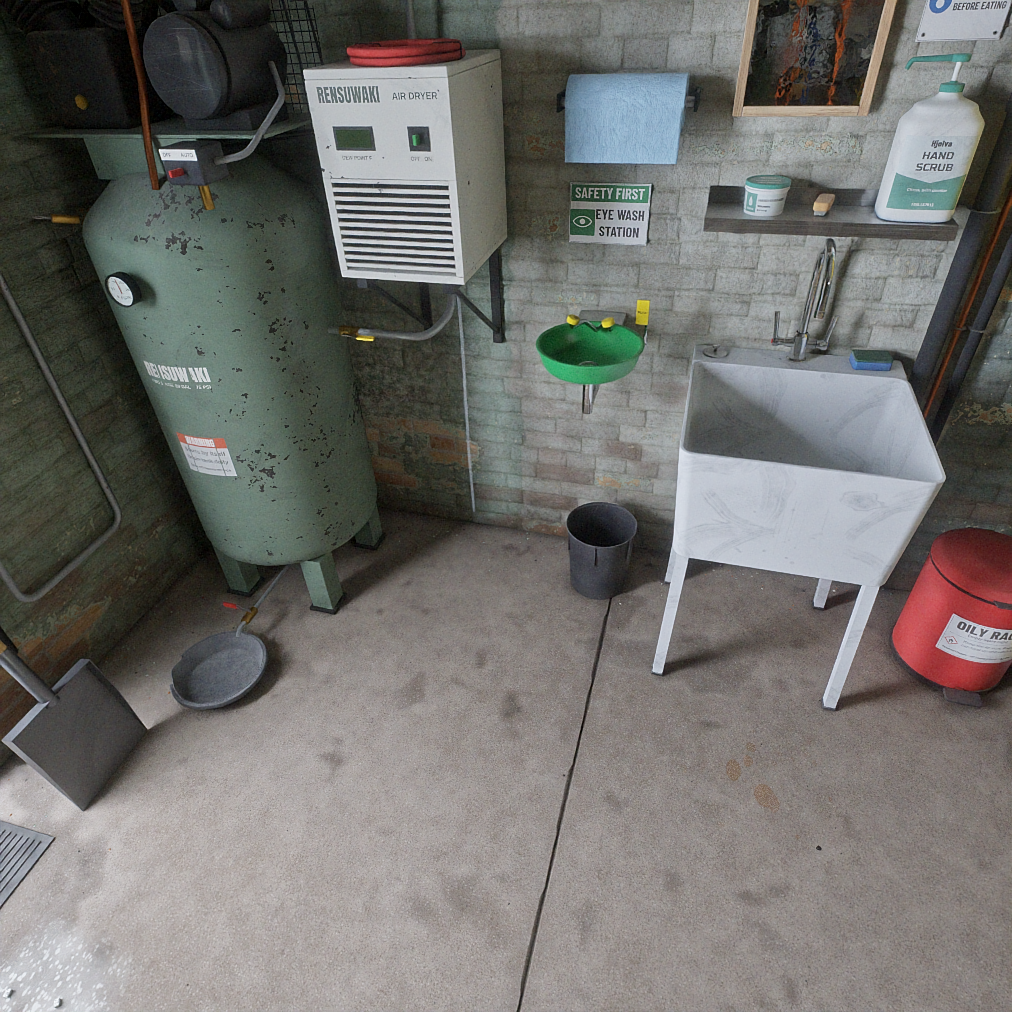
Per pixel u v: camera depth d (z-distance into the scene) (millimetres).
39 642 1999
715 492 1593
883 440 1855
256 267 1641
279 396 1841
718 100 1628
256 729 2001
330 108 1495
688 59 1591
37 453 1908
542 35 1647
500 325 2137
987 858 1626
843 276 1782
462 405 2384
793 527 1595
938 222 1537
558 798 1792
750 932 1523
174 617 2379
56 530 2002
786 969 1464
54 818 1810
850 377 1812
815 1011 1403
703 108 1643
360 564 2555
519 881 1631
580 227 1891
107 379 2102
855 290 1793
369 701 2062
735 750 1880
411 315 2070
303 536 2127
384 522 2750
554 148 1794
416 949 1526
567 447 2364
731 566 2459
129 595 2314
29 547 1925
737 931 1526
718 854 1661
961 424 1927
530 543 2608
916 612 1983
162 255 1559
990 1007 1396
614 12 1578
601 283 1979
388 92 1440
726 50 1561
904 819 1708
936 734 1891
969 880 1589
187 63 1396
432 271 1689
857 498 1494
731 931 1527
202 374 1747
